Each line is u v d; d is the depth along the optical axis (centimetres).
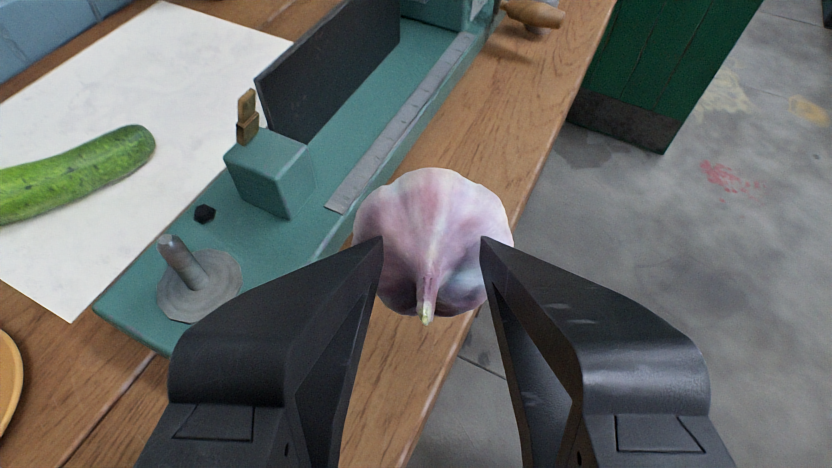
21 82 50.4
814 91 192.1
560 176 162.7
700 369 6.8
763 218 152.6
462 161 43.8
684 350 7.0
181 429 6.9
